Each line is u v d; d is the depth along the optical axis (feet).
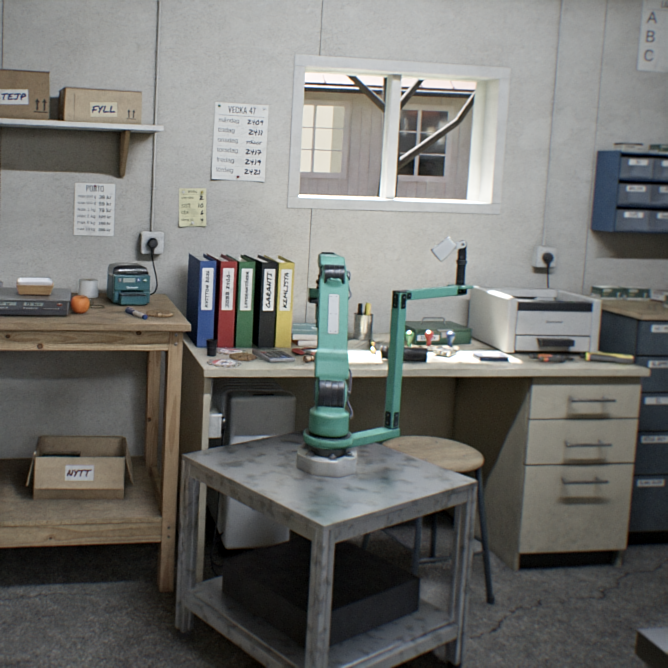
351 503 7.236
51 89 10.563
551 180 11.776
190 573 8.378
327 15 11.028
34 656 7.999
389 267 11.524
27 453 10.986
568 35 11.595
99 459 9.546
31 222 10.691
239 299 10.195
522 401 10.000
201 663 7.991
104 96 9.908
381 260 11.495
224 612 7.965
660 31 11.792
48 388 10.943
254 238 11.178
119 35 10.629
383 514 7.180
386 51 11.205
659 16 11.769
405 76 11.736
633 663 8.271
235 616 7.902
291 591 7.732
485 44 11.417
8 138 10.540
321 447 7.869
